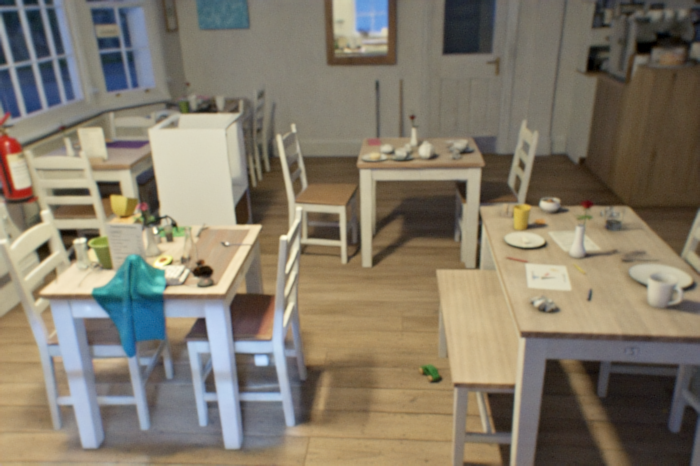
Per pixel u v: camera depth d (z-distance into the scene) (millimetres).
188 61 6766
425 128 6820
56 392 2677
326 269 4185
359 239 4668
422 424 2687
